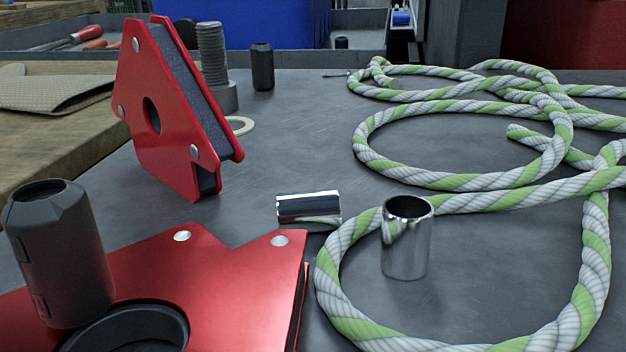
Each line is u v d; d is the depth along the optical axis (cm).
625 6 46.9
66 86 38.5
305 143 28.3
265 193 22.5
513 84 34.0
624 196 20.8
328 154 26.6
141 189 23.5
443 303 15.1
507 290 15.5
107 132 32.6
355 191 22.3
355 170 24.5
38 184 11.6
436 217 19.9
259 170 25.0
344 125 30.9
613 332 13.7
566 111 28.9
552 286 15.6
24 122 34.4
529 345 12.0
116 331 13.2
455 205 19.5
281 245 15.3
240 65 58.2
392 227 15.4
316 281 15.2
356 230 18.0
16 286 16.8
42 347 11.7
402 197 16.5
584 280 14.6
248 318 12.3
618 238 17.9
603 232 16.8
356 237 17.9
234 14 60.5
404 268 15.9
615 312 14.4
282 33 60.7
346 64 55.6
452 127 29.7
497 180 21.3
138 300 13.3
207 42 31.9
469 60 47.0
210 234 16.1
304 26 60.8
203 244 15.6
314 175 24.1
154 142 23.1
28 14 219.6
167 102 20.2
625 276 15.9
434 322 14.3
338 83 40.8
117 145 33.9
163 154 22.7
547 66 59.5
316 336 14.0
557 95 31.3
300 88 39.8
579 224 18.9
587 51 49.8
